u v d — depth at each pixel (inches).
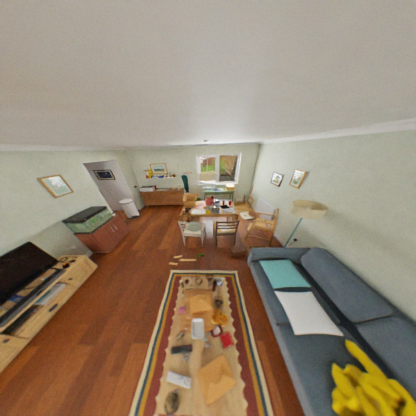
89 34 6.28
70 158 86.93
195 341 42.35
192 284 60.37
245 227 125.34
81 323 59.09
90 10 5.23
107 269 86.12
